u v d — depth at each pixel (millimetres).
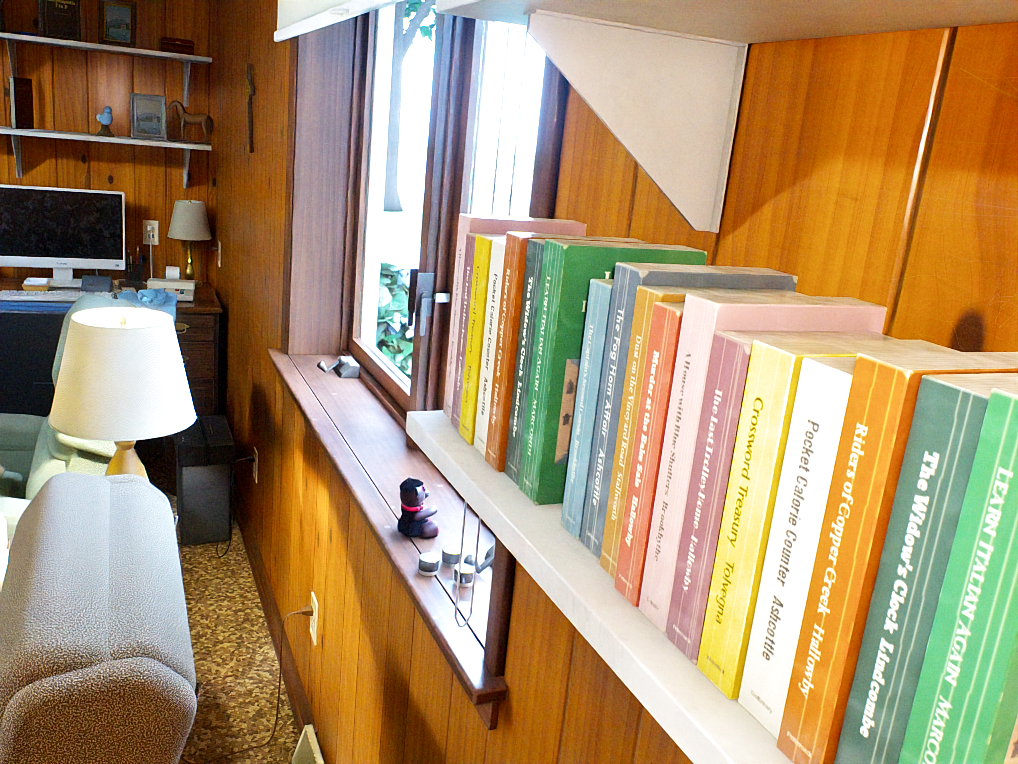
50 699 920
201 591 3037
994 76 493
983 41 499
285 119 2551
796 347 376
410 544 1482
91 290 3932
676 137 689
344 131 2455
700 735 382
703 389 418
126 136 4144
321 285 2550
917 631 311
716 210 716
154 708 963
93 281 3943
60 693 924
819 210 618
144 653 995
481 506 610
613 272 568
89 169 4123
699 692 407
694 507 425
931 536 305
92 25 3968
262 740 2348
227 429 3421
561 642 995
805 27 570
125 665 963
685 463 432
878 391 320
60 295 3738
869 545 325
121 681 948
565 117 964
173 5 4069
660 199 799
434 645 1404
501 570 1113
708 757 377
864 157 580
